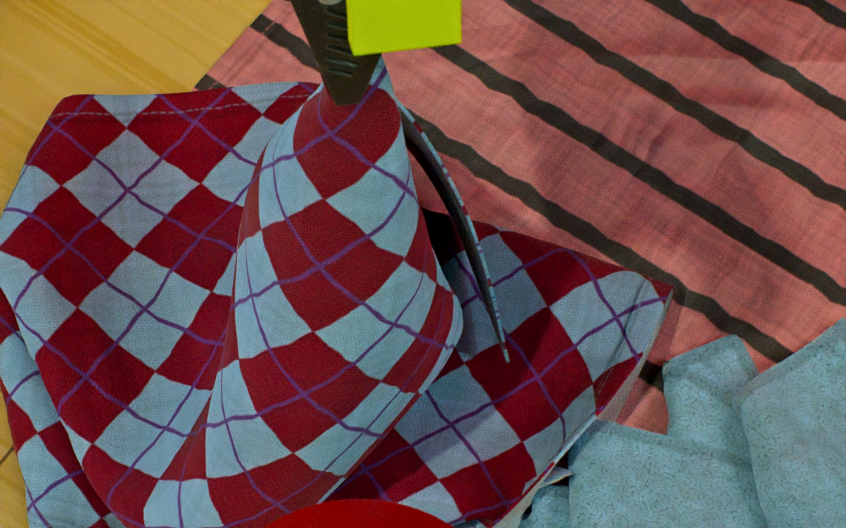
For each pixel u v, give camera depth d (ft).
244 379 2.133
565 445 2.360
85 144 2.551
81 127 2.559
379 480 2.383
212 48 2.637
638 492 2.354
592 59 2.633
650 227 2.549
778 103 2.614
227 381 2.167
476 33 2.645
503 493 2.408
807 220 2.554
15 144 2.584
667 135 2.595
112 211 2.528
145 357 2.443
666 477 2.373
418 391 2.245
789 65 2.633
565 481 2.429
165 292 2.480
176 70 2.625
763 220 2.554
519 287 2.479
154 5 2.659
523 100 2.611
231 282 2.457
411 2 1.421
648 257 2.534
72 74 2.621
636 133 2.596
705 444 2.411
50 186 2.507
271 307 2.059
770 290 2.521
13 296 2.434
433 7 1.426
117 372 2.429
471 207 2.557
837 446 2.404
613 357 2.407
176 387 2.415
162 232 2.525
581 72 2.626
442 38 1.442
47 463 2.394
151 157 2.570
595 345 2.431
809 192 2.569
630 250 2.538
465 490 2.382
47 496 2.378
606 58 2.634
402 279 2.024
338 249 1.970
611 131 2.596
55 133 2.547
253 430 2.153
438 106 2.607
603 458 2.368
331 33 1.741
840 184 2.574
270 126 2.582
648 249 2.538
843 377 2.470
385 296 2.025
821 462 2.373
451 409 2.448
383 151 1.880
